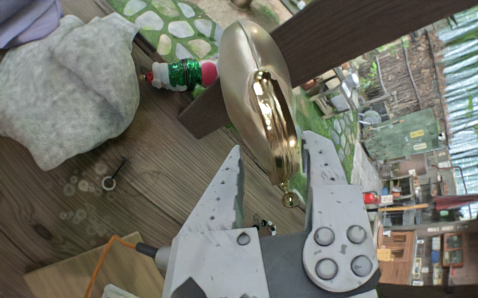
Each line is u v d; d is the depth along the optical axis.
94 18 0.210
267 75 0.070
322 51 0.120
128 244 0.078
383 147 2.818
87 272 0.158
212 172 0.310
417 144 2.375
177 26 1.330
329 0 0.091
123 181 0.226
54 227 0.157
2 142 0.131
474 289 0.250
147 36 1.161
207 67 0.259
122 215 0.215
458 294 0.299
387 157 2.902
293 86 0.155
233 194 0.082
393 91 3.177
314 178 0.078
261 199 0.357
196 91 1.312
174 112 0.292
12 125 0.120
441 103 2.619
